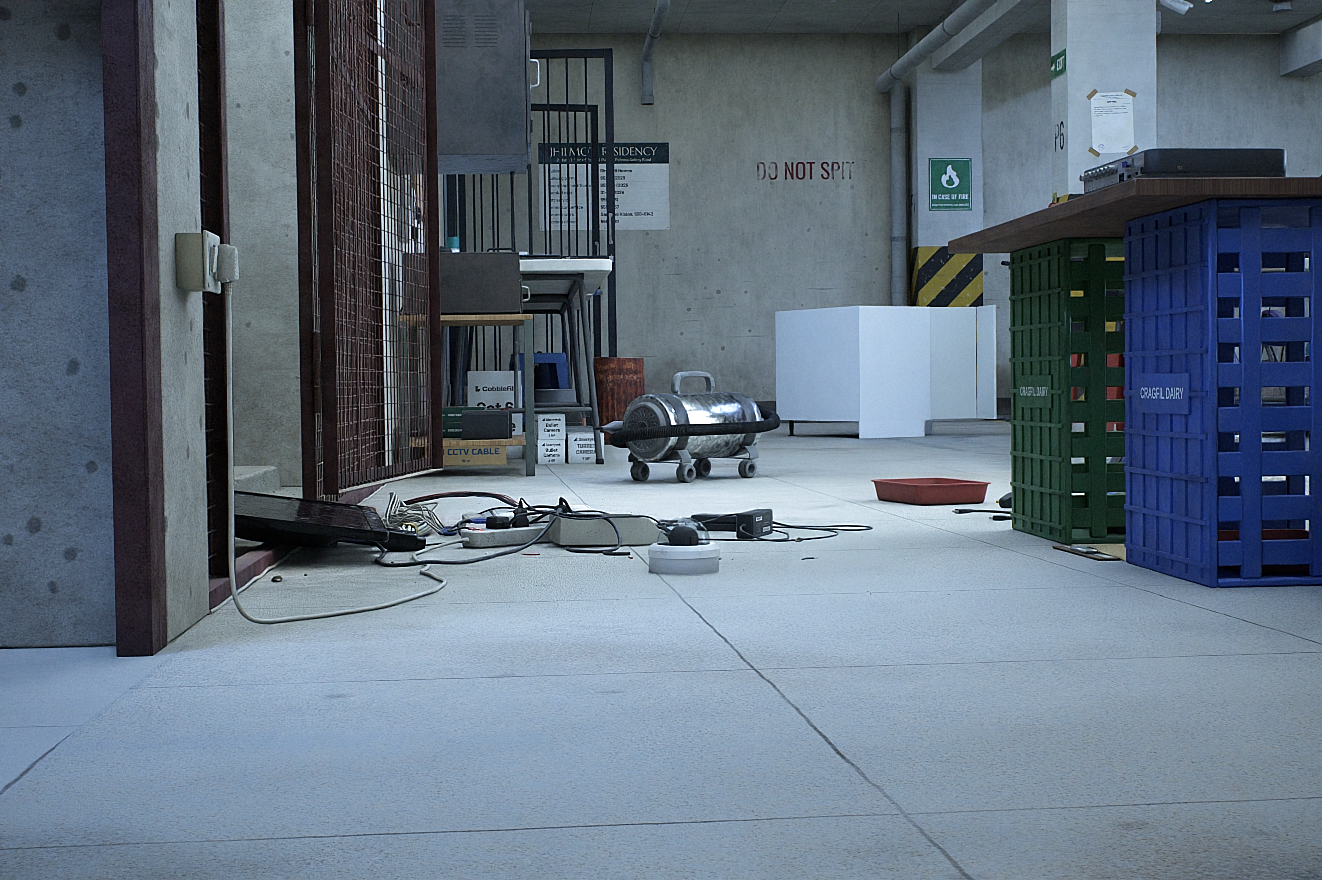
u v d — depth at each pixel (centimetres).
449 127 581.8
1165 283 269.5
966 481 441.6
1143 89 904.2
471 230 1253.4
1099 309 320.5
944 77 1244.5
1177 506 266.0
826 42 1266.9
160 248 210.0
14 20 207.4
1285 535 287.1
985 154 1277.7
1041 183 1281.2
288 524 298.6
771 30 1254.3
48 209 208.3
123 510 201.9
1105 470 321.6
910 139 1266.1
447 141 581.9
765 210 1267.7
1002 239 322.4
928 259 1247.9
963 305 1250.7
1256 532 253.9
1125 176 260.9
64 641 210.1
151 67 207.0
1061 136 912.7
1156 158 251.9
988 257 1280.2
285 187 539.8
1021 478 348.0
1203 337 254.8
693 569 281.7
